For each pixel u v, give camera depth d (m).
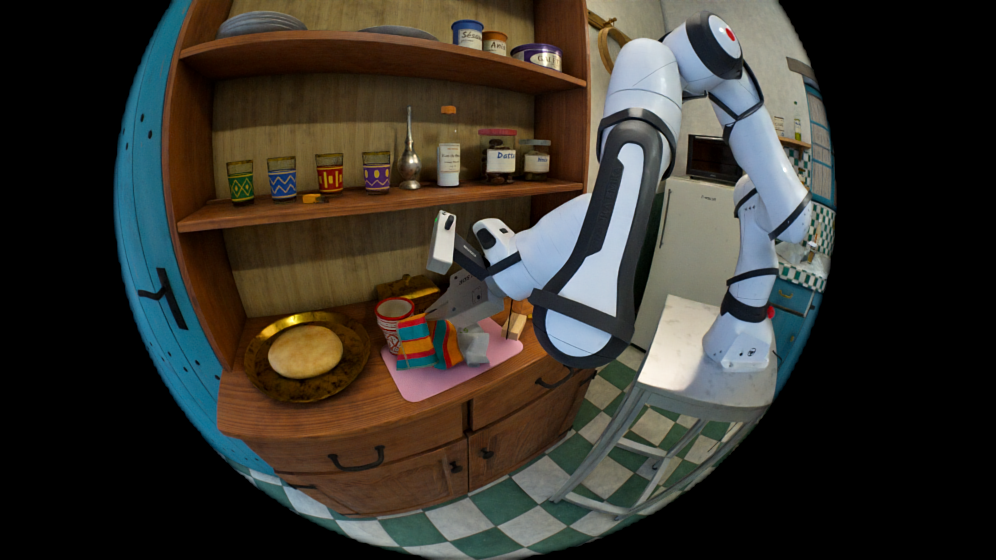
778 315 0.582
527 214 0.933
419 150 0.686
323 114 0.542
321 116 0.540
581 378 0.670
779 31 0.534
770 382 0.155
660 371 0.354
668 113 0.244
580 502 0.420
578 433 0.869
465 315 0.365
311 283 0.587
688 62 0.255
